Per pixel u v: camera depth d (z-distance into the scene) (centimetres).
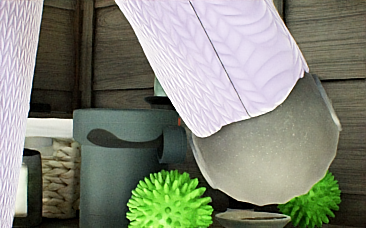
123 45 132.9
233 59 38.3
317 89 41.3
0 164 42.6
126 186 78.4
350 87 100.1
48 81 136.3
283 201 42.3
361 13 98.9
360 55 98.6
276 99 39.2
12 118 43.7
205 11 37.4
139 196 70.1
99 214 79.0
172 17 37.7
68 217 98.8
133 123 76.0
